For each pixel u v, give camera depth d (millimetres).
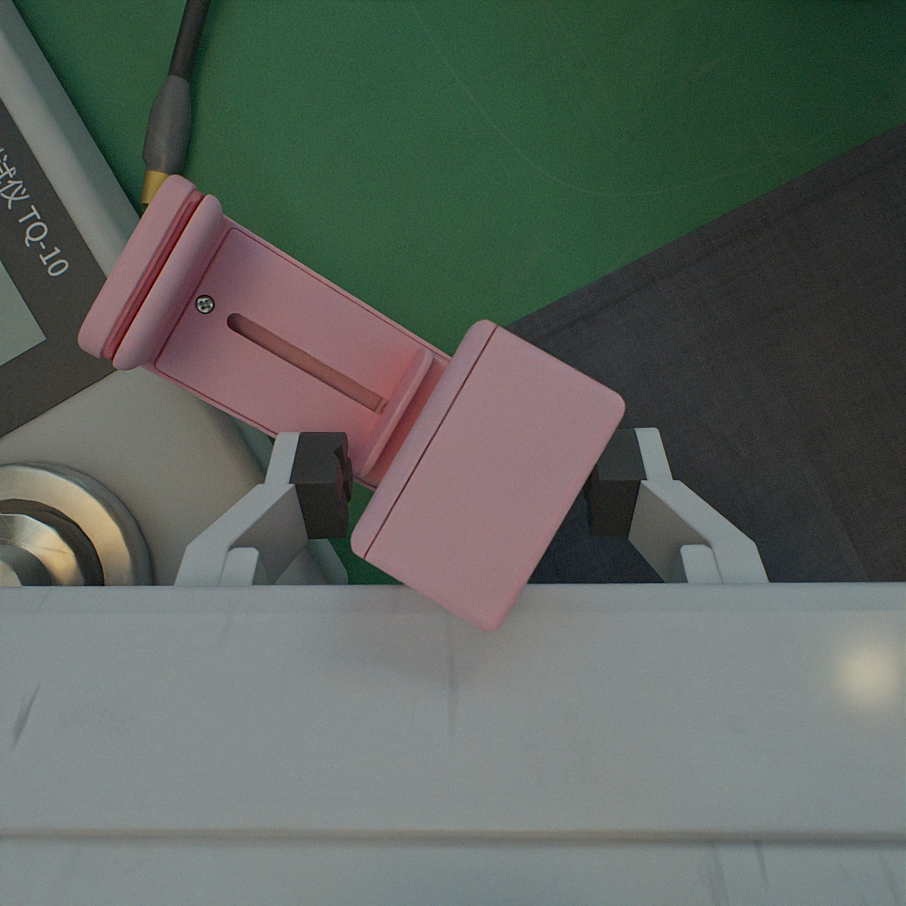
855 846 94
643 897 90
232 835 96
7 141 186
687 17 244
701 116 244
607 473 149
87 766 101
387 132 240
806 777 97
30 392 185
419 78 241
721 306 242
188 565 134
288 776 99
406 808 96
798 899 90
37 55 217
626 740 101
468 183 241
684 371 241
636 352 241
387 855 94
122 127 238
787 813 94
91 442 187
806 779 97
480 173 241
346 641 113
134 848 96
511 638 113
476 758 100
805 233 244
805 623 113
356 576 238
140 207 237
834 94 246
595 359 241
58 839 97
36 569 170
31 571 167
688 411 241
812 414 243
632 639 112
